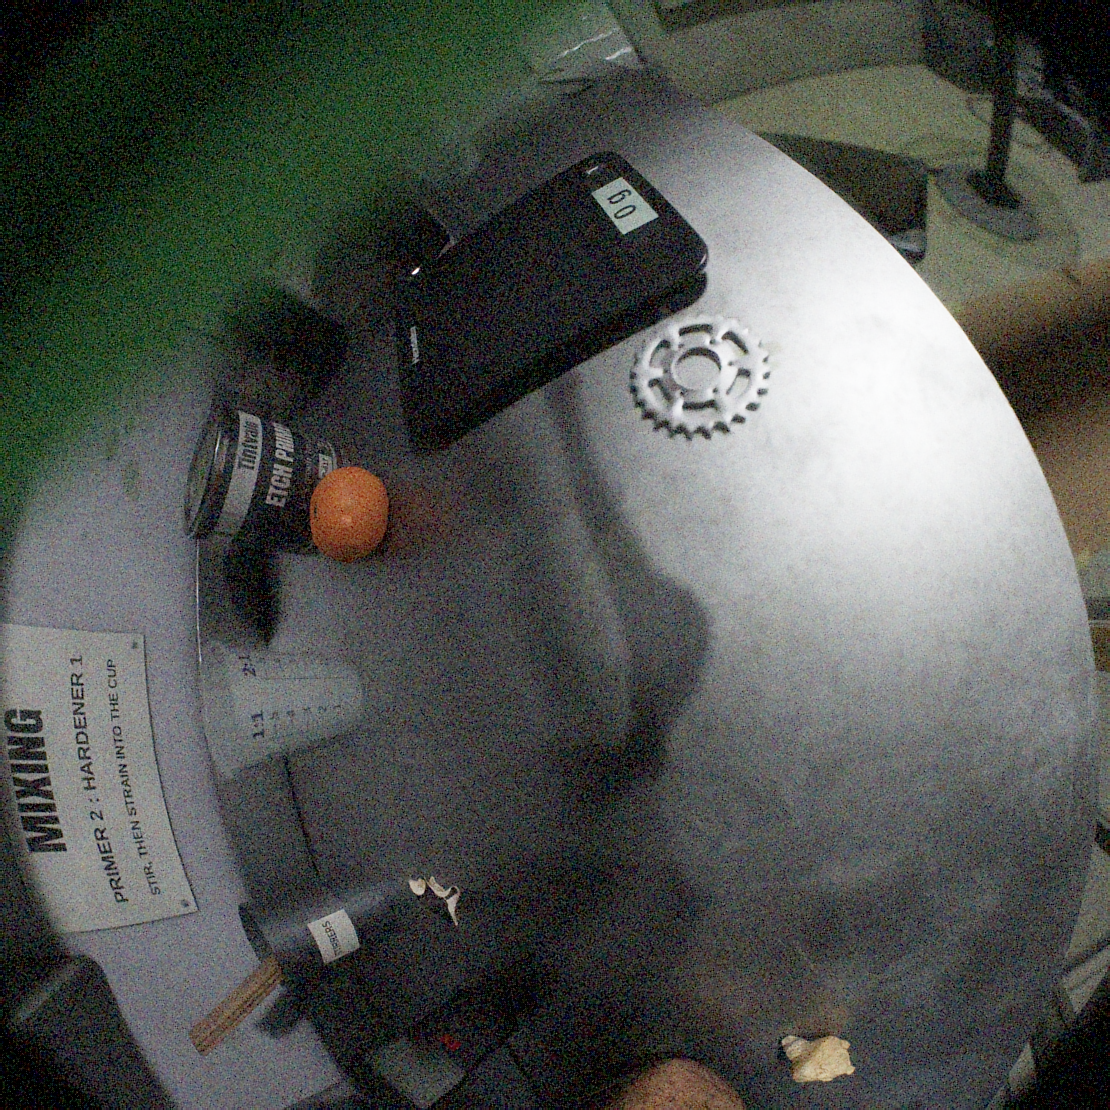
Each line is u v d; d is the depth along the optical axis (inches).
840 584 5.78
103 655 9.42
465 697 9.37
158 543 12.68
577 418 8.66
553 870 7.69
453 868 9.07
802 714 5.83
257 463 9.98
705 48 31.07
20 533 7.22
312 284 16.85
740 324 6.98
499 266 9.63
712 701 6.64
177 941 6.91
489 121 13.12
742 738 6.28
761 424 6.68
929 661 4.82
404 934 9.85
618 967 6.51
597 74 10.10
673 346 7.49
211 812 10.87
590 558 8.16
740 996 5.06
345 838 11.57
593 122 9.70
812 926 4.85
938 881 3.82
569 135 10.17
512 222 9.70
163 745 10.41
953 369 4.75
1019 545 4.06
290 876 11.62
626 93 9.15
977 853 3.53
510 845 8.30
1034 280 19.35
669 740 6.93
